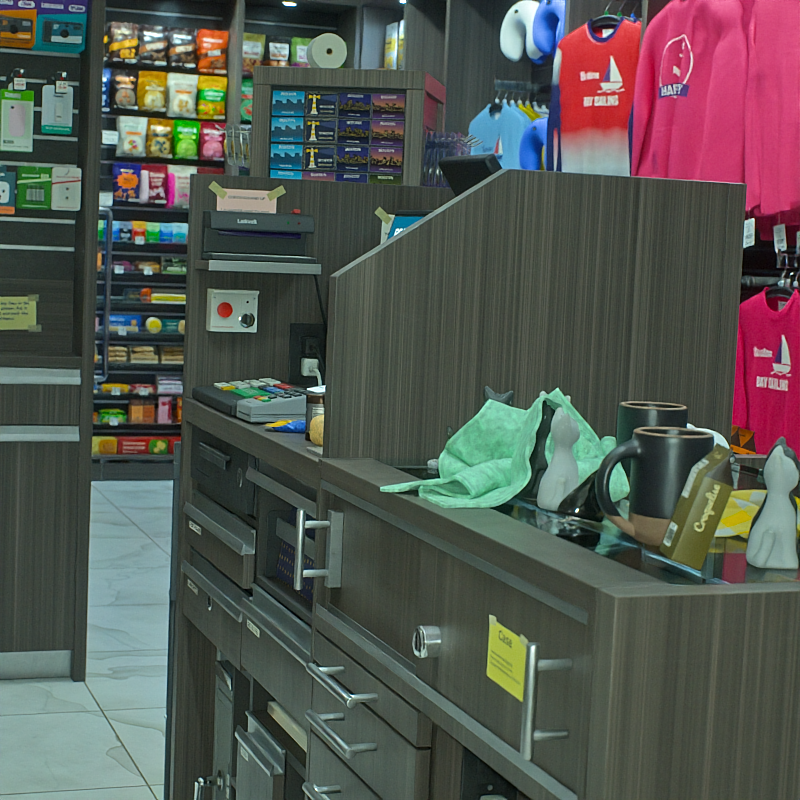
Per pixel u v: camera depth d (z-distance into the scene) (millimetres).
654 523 1670
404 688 1909
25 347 4680
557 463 1878
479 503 1873
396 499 1941
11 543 4546
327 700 2181
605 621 1440
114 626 5323
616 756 1439
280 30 8749
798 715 1498
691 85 5327
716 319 2414
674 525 1585
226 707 3050
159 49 8356
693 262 2392
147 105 8370
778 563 1582
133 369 8672
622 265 2354
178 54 8392
